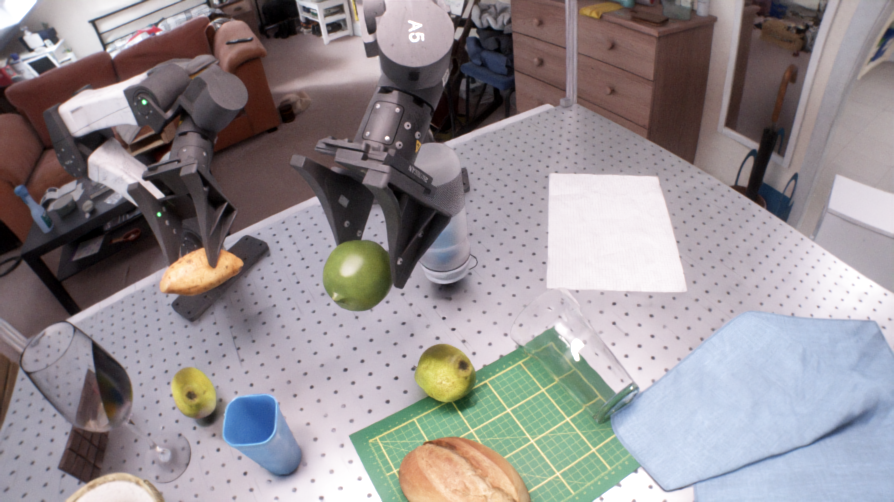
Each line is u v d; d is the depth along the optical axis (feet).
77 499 1.417
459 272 2.226
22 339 2.234
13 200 7.480
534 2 5.965
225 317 2.355
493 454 1.469
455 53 8.345
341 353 2.123
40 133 8.582
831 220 4.181
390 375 2.012
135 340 2.279
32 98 8.238
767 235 2.367
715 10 5.061
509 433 1.745
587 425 1.725
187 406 1.746
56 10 13.009
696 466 1.495
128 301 2.521
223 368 2.107
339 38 15.256
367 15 1.304
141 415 1.913
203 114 1.700
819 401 1.562
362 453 1.738
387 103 1.295
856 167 7.267
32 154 8.170
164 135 6.791
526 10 6.179
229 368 2.105
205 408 1.797
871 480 1.325
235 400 1.595
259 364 2.111
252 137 10.270
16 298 7.036
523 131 3.410
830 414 1.467
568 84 3.569
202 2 15.923
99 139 2.107
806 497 1.323
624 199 2.717
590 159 3.062
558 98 6.558
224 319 2.345
